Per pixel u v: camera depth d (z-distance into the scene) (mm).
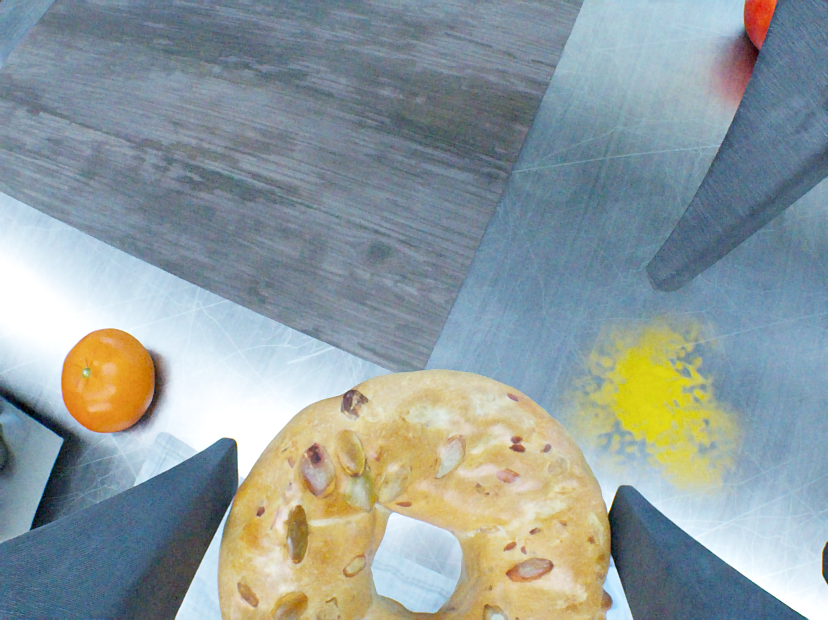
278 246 306
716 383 274
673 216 303
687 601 81
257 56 349
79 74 357
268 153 325
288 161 322
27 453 253
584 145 318
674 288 85
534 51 339
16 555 68
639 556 101
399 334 288
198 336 295
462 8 353
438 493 113
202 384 287
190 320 298
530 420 119
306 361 288
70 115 346
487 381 124
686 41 341
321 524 104
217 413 282
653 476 262
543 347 284
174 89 345
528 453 114
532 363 282
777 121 66
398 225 306
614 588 222
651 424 269
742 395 271
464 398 116
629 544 106
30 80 361
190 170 324
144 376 266
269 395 284
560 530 108
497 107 327
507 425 116
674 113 323
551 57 337
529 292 293
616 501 117
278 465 105
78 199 324
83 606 63
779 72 65
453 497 113
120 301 303
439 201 309
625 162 314
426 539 259
